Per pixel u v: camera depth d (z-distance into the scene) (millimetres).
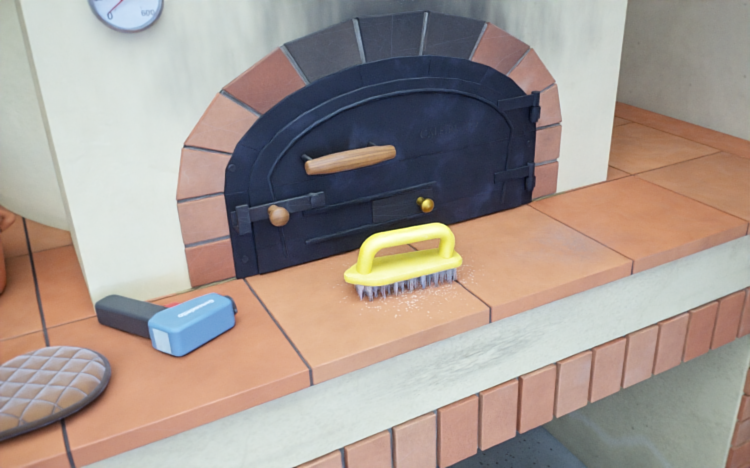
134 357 820
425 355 902
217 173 915
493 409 1006
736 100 1495
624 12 1169
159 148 872
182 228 919
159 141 869
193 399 750
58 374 748
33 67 843
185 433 764
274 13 881
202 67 862
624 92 1762
